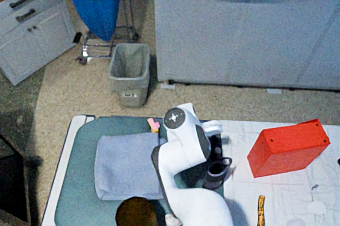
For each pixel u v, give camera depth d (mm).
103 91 2387
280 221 1078
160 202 1161
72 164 1288
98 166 1215
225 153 1273
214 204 581
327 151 1241
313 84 2235
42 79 2516
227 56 2093
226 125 1357
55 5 2334
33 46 2405
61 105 2325
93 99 2343
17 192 1693
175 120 780
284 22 1780
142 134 1282
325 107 2155
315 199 1118
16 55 2326
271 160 1046
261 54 2037
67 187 1223
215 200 592
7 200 1665
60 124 2213
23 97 2403
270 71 2172
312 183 1159
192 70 2264
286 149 991
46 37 2455
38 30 2350
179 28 1926
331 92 2239
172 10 1808
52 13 2359
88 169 1269
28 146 2108
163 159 793
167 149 803
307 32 1820
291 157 1052
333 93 2232
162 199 1168
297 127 1042
